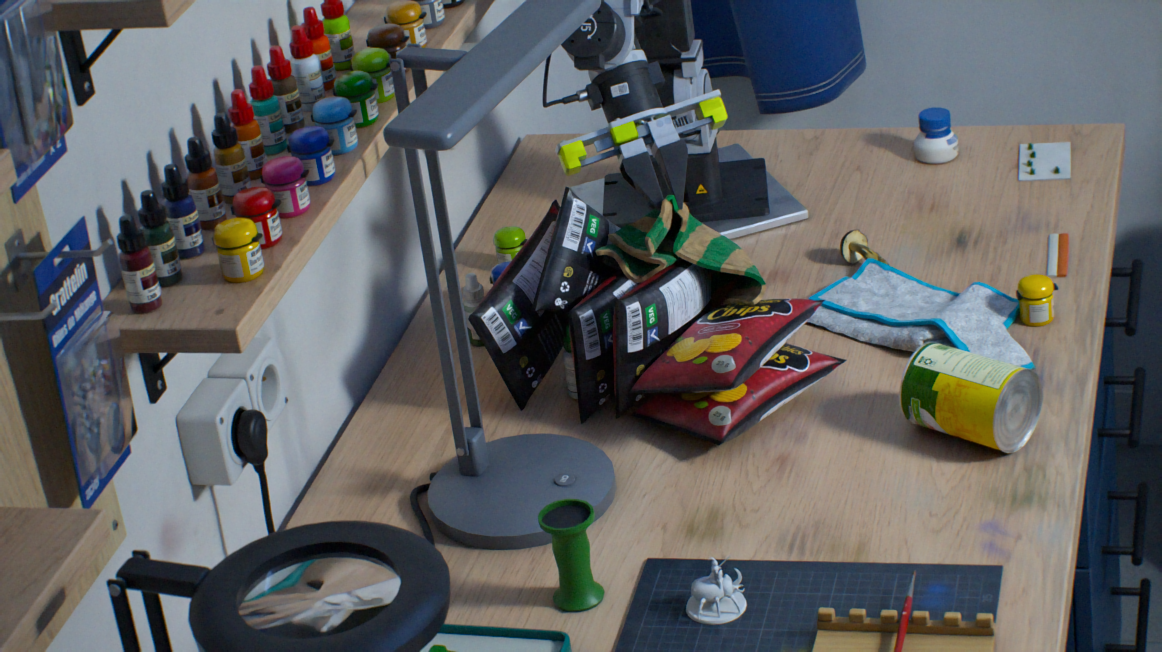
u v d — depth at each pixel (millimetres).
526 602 2038
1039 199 2569
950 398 2132
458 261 2620
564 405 2319
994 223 2534
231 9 2103
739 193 2631
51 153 1694
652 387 2213
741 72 3344
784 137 2791
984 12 3269
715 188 2614
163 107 1975
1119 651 2715
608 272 2316
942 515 2071
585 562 2006
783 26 3186
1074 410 2191
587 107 3198
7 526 1593
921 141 2675
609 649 1965
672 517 2123
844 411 2242
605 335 2256
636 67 2278
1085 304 2359
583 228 2284
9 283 1710
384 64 2132
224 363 2067
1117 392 3493
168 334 1817
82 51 1829
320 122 2043
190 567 1505
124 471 1909
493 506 2134
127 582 1507
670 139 2272
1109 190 2566
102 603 1874
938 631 1909
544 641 1964
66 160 1816
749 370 2183
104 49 1813
